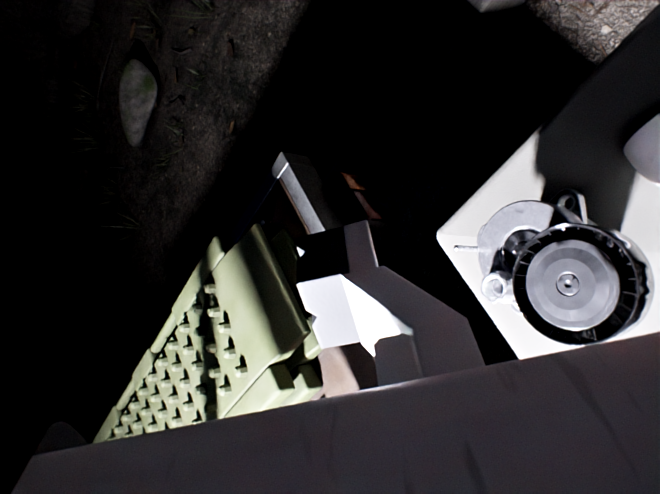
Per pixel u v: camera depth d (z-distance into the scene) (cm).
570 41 108.7
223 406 78.4
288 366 74.3
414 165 140.1
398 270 143.3
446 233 42.6
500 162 120.3
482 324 122.7
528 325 37.0
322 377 73.6
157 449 5.3
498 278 30.6
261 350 71.6
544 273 26.1
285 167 81.9
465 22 115.6
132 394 112.0
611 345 5.1
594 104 34.0
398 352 6.5
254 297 74.4
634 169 32.0
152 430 96.4
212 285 81.2
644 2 98.2
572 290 25.0
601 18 104.1
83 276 327.1
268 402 69.6
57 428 6.3
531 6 115.7
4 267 329.0
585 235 25.9
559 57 110.4
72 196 347.8
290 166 81.1
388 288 7.7
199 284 85.7
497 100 121.4
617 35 101.6
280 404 75.5
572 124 35.0
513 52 118.7
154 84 253.4
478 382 5.1
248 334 73.8
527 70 115.9
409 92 127.6
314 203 77.4
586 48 106.2
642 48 31.9
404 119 131.7
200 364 83.7
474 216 40.7
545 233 26.5
